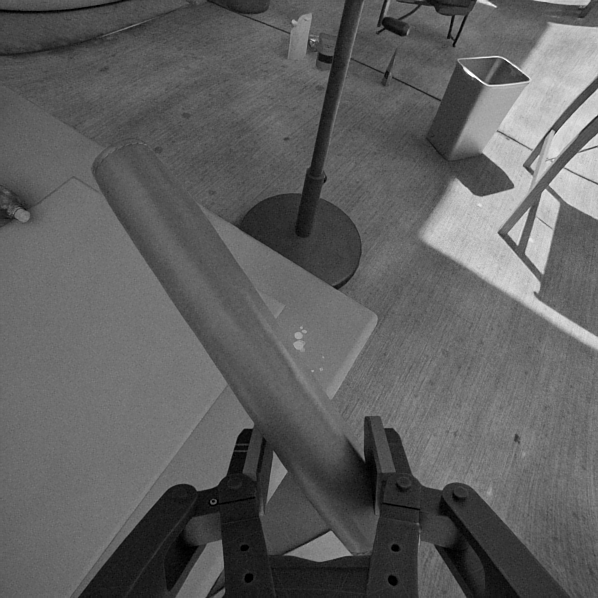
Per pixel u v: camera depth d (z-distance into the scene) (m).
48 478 0.313
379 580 0.087
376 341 1.264
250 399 0.142
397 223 1.570
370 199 1.623
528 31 2.987
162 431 0.350
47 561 0.290
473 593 0.107
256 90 1.943
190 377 0.381
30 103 0.571
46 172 0.499
